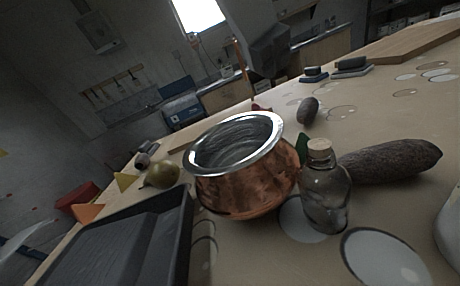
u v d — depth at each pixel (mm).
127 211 237
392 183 151
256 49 63
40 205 1453
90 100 1972
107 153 1797
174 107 1784
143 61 1910
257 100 518
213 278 143
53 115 1899
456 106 199
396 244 115
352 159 151
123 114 2164
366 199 148
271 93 581
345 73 421
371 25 2176
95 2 1588
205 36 1897
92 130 2208
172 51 1912
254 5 60
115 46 1696
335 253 124
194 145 195
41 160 1602
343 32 1598
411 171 135
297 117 288
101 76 1910
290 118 351
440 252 104
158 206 241
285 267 129
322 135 255
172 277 122
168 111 1794
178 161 393
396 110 236
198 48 1815
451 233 93
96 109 2082
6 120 1475
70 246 216
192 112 1801
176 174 287
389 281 102
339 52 1692
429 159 130
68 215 1624
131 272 172
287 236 148
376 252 115
